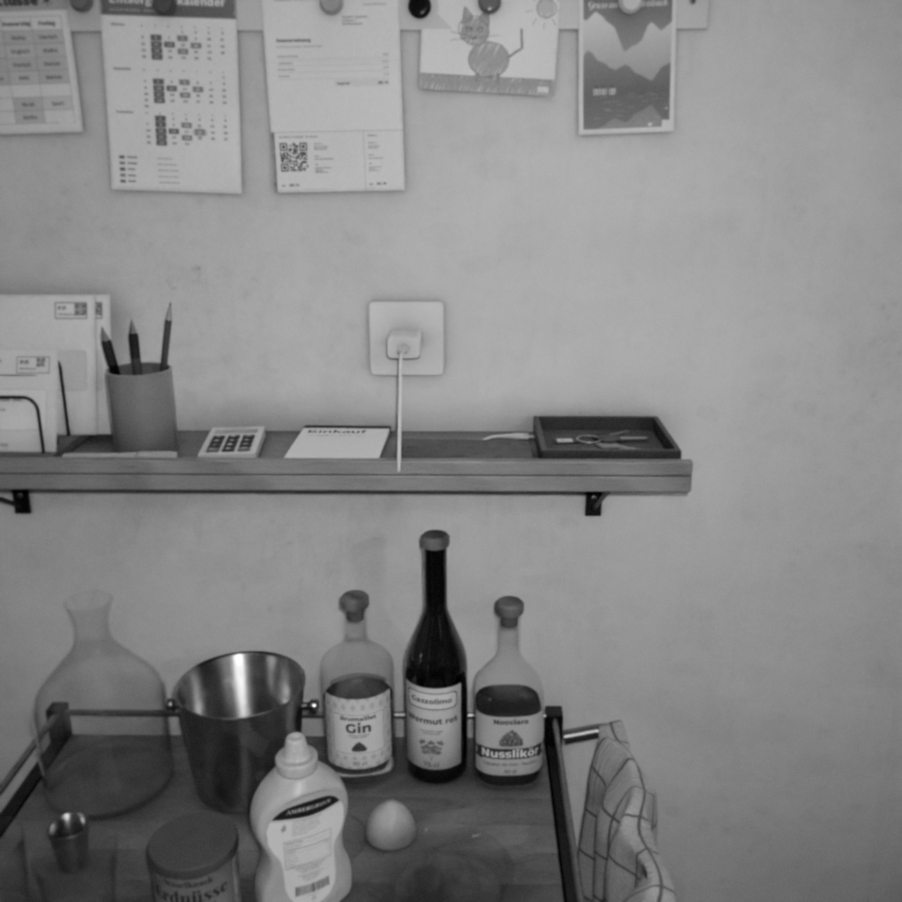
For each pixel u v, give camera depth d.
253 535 1.226
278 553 1.233
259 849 1.051
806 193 1.090
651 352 1.147
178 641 1.273
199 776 1.108
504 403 1.169
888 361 1.145
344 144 1.078
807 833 1.346
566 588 1.240
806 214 1.097
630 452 1.029
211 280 1.130
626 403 1.166
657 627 1.255
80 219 1.112
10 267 1.130
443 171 1.089
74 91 1.066
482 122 1.073
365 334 1.146
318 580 1.243
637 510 1.207
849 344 1.140
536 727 1.125
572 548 1.224
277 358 1.157
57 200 1.106
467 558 1.230
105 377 1.064
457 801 1.128
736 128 1.070
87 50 1.058
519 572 1.235
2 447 1.061
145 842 1.062
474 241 1.112
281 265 1.124
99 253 1.123
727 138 1.074
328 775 0.938
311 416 1.178
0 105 1.072
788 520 1.208
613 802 1.078
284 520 1.219
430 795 1.138
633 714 1.294
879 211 1.094
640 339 1.143
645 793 1.054
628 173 1.087
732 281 1.120
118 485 1.027
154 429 1.067
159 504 1.215
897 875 1.364
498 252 1.115
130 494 1.212
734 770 1.317
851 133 1.070
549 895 0.985
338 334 1.147
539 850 1.049
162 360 1.082
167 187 1.095
